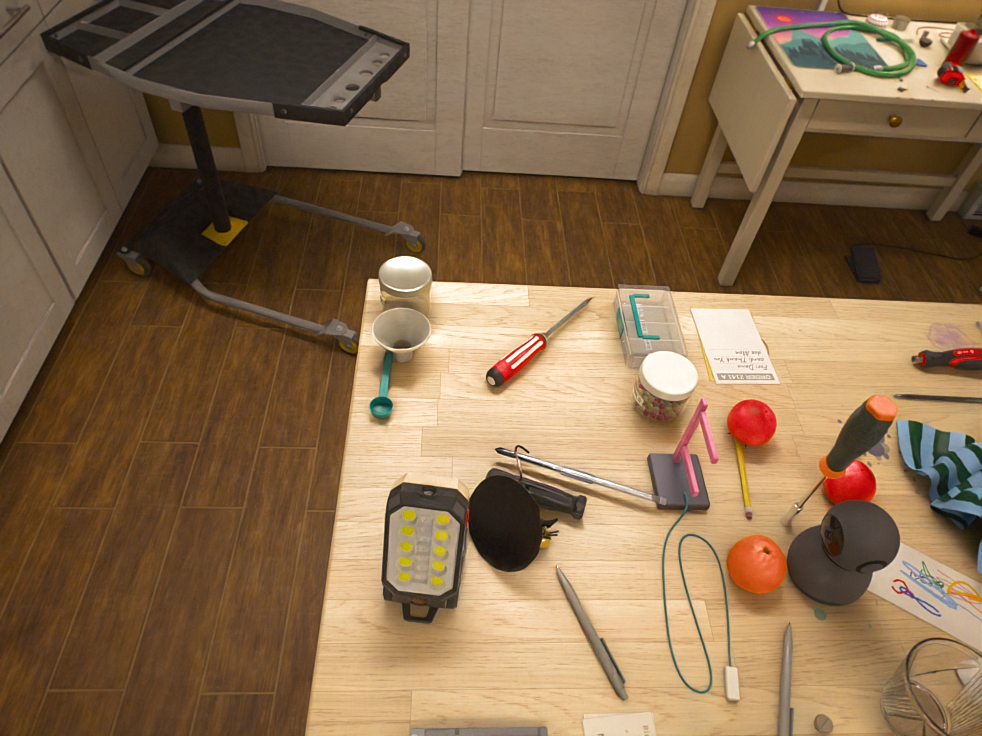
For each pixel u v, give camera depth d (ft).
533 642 2.172
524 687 2.082
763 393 2.948
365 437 2.618
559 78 8.002
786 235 8.666
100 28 5.589
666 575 2.361
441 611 2.210
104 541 5.282
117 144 7.177
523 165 8.868
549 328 3.087
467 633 2.172
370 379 2.804
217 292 7.118
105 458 5.747
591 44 7.713
